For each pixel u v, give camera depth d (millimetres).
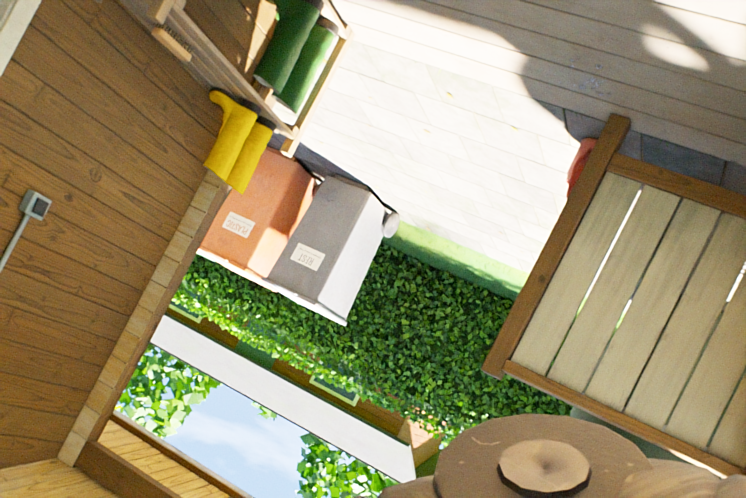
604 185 2593
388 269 7152
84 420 3081
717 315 2397
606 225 2564
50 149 2446
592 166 2593
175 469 3377
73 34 2341
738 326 2371
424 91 3241
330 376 7179
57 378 2905
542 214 4045
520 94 2827
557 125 2919
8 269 2510
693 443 2348
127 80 2588
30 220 2497
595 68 2393
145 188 2872
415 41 2832
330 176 5463
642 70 2274
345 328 7249
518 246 4912
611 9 2066
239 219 5603
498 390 6620
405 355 6975
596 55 2320
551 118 2887
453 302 6889
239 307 7715
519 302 2583
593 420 2712
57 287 2717
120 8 2443
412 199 5101
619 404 2440
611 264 2534
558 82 2595
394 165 4537
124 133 2674
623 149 2835
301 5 2774
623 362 2461
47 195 2512
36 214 2449
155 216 2980
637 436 2448
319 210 5421
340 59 3025
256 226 5549
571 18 2198
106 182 2699
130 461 3293
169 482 3244
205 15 2759
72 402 3031
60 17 2280
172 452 3465
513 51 2546
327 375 7187
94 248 2784
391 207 5624
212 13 2788
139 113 2693
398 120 3750
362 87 3559
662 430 2577
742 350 2354
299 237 5421
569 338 2531
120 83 2568
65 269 2711
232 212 5634
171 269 3087
